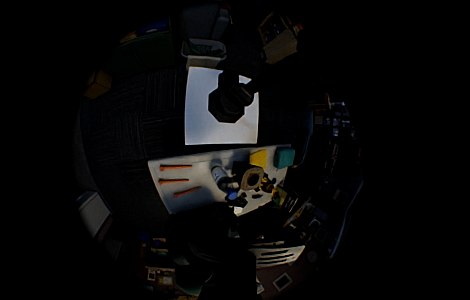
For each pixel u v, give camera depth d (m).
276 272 0.573
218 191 0.496
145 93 0.684
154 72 0.627
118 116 0.603
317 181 2.167
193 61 0.620
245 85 0.220
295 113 1.613
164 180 0.375
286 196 0.584
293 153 0.566
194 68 0.305
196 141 0.417
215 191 0.489
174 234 0.232
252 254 0.055
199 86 0.346
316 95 1.674
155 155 0.942
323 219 1.231
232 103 0.344
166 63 0.565
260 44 0.870
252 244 0.070
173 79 0.759
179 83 0.805
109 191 0.696
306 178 2.704
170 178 0.384
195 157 0.402
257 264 0.054
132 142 0.781
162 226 1.220
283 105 1.418
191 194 0.444
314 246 0.712
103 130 0.523
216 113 0.404
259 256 0.053
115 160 0.706
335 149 1.637
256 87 0.204
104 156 0.601
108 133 0.579
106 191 0.664
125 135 0.716
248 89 0.230
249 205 0.642
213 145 1.173
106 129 0.548
